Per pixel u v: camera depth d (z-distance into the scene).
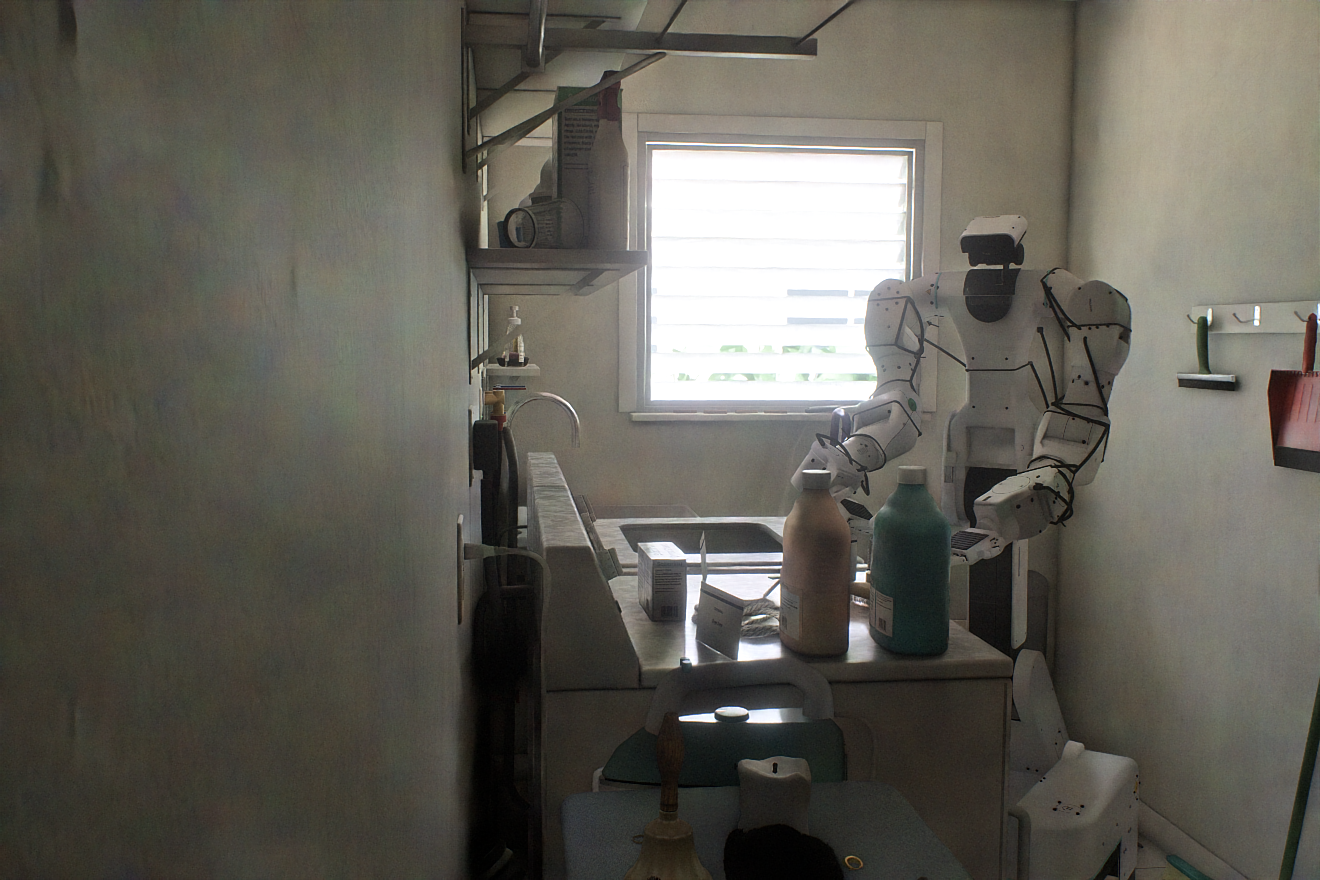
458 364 1.417
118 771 0.174
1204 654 3.184
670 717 1.122
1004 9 3.860
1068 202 3.938
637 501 3.847
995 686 1.815
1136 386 3.522
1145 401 3.473
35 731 0.144
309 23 0.347
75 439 0.157
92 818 0.163
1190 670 3.250
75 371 0.157
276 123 0.296
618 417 3.817
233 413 0.248
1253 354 2.970
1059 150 3.920
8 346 0.136
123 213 0.177
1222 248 3.096
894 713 1.799
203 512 0.223
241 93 0.257
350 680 0.431
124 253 0.178
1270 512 2.906
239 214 0.255
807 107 3.809
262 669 0.277
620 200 1.772
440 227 1.039
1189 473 3.250
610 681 1.743
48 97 0.149
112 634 0.172
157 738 0.193
